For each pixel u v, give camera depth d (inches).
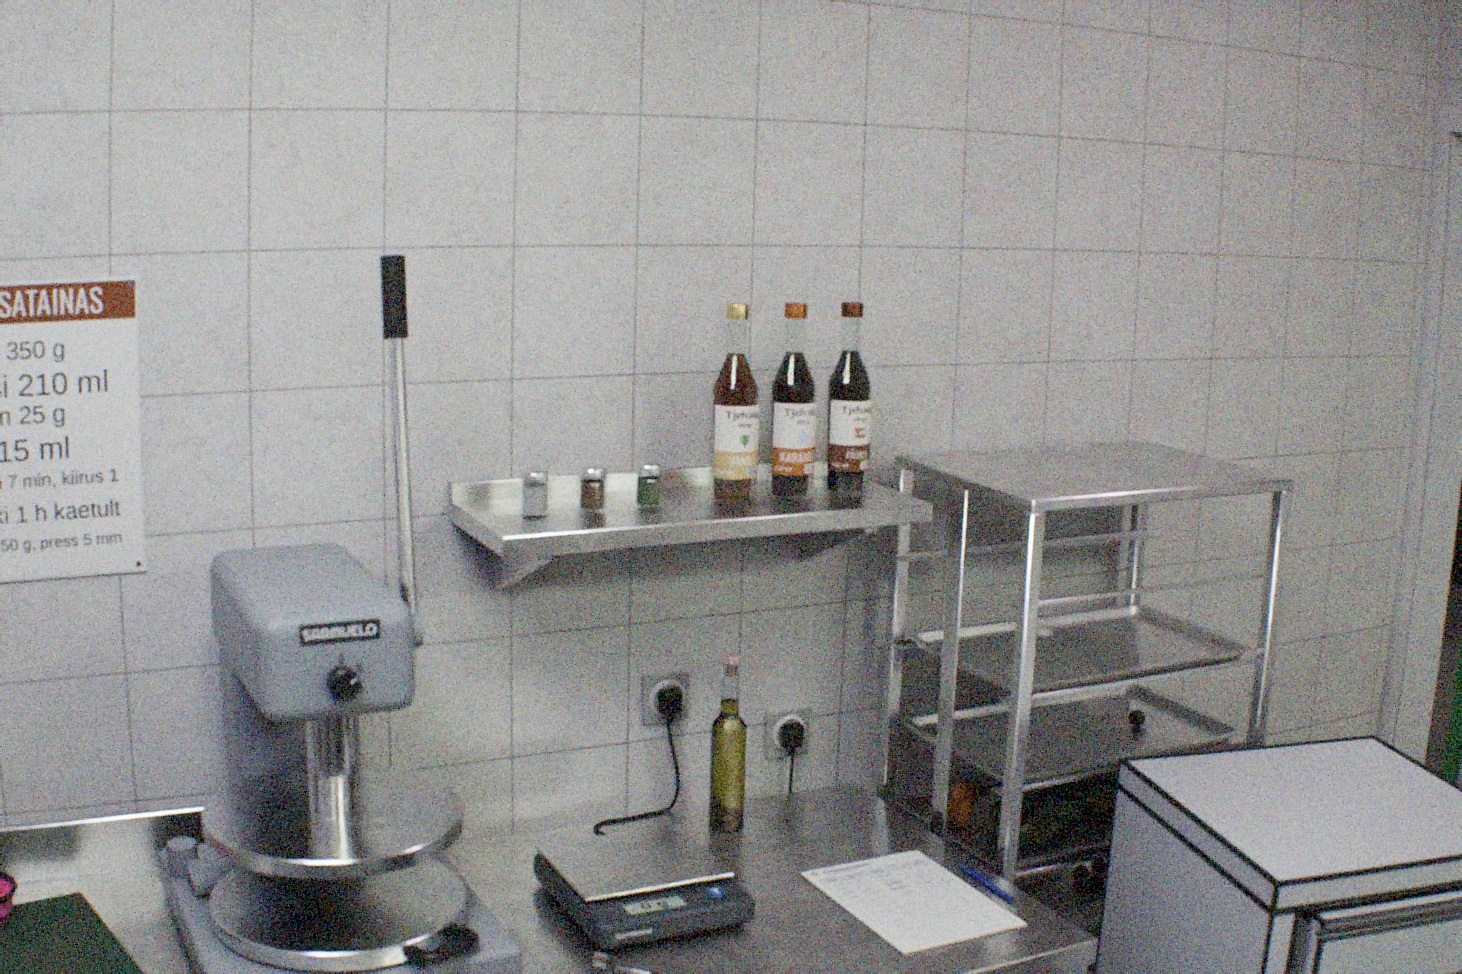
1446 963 87.20
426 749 100.58
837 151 105.21
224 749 94.73
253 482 92.58
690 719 108.55
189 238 88.20
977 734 111.17
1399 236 130.25
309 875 75.64
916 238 109.12
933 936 90.38
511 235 96.66
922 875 98.44
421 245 94.33
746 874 98.52
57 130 83.65
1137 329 119.09
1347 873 84.48
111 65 84.25
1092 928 108.30
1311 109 123.14
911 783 117.80
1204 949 90.77
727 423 98.49
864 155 106.15
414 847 77.84
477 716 101.69
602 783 106.54
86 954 81.47
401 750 99.84
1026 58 110.30
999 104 110.02
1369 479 133.80
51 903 86.90
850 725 114.38
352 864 75.96
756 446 99.66
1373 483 134.14
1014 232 112.55
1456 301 132.22
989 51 108.87
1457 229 130.73
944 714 105.73
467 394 97.40
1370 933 85.23
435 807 82.85
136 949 82.90
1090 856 105.78
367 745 98.78
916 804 113.49
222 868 85.62
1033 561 96.77
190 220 88.02
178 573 91.56
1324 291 127.25
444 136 93.62
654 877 91.97
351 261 92.66
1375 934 85.34
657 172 99.99
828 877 97.93
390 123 92.03
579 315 99.59
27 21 81.64
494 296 96.95
